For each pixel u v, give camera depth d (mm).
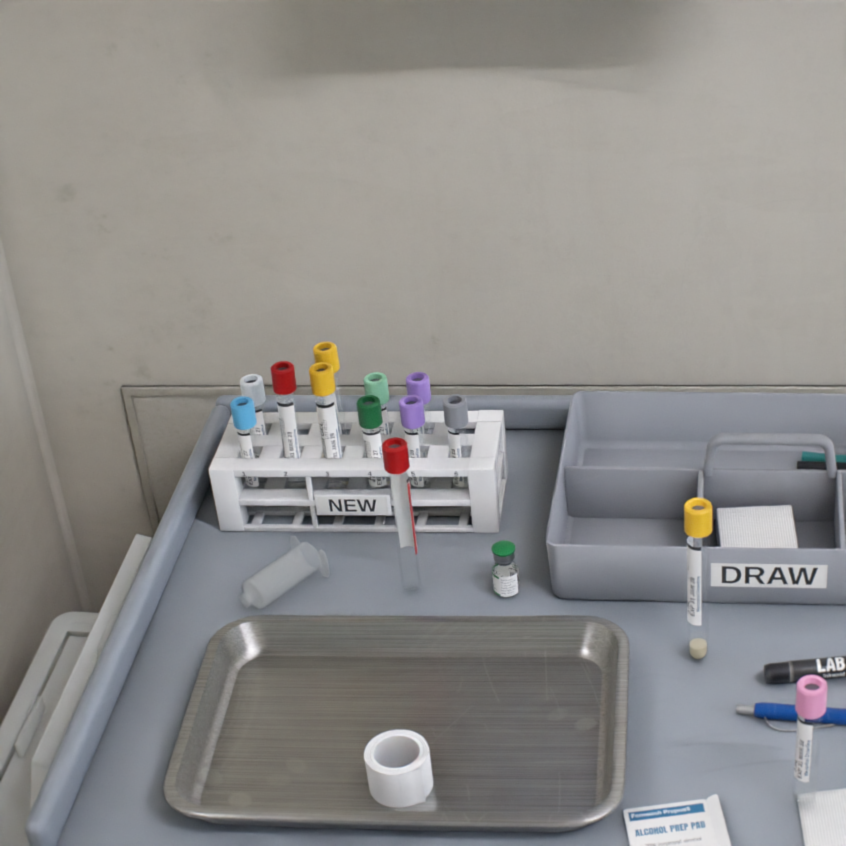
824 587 1011
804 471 1070
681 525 1100
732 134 1145
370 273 1247
